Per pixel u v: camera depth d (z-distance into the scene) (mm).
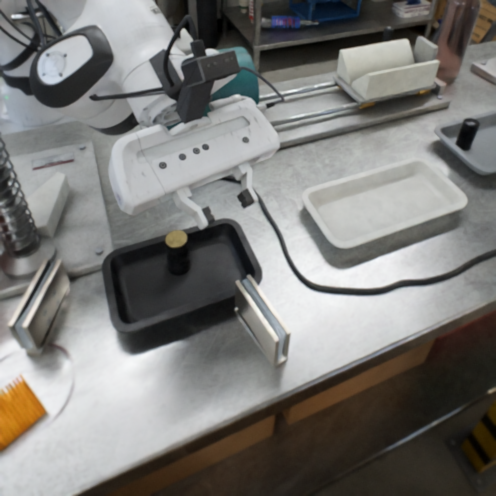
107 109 571
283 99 609
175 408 498
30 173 767
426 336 594
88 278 626
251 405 504
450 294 629
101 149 851
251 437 954
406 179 812
